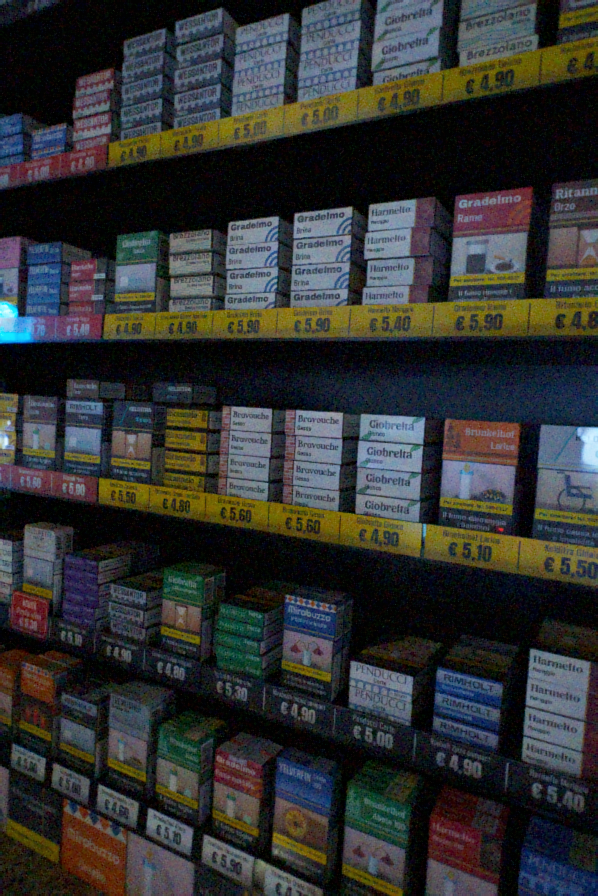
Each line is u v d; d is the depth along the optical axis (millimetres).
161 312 586
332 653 518
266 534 529
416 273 474
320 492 519
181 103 579
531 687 442
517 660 517
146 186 659
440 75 451
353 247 503
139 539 923
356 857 510
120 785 642
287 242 546
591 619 628
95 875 667
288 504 525
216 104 560
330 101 494
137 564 701
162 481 627
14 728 726
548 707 437
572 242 419
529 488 653
